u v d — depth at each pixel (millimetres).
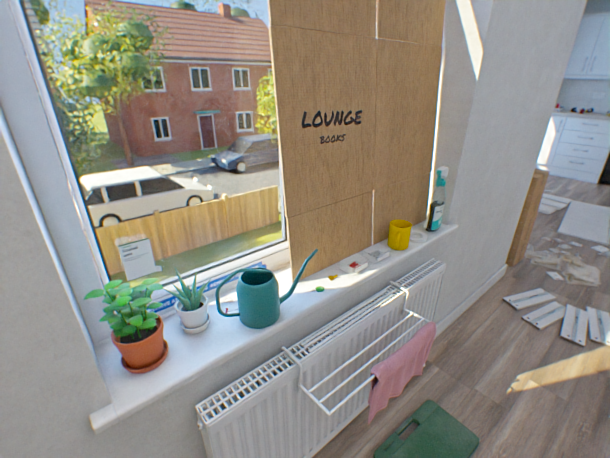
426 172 1384
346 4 883
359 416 1419
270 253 1074
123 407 639
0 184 429
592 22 4332
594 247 2848
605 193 4225
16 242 461
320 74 886
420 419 1380
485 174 1548
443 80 1277
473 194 1532
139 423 710
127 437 701
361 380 1177
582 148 4601
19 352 510
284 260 1121
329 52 887
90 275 726
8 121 554
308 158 935
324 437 1142
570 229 3160
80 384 593
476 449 1293
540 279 2396
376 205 1210
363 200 1151
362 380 1181
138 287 674
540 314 2016
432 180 1438
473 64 1179
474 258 1871
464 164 1355
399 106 1148
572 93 4940
